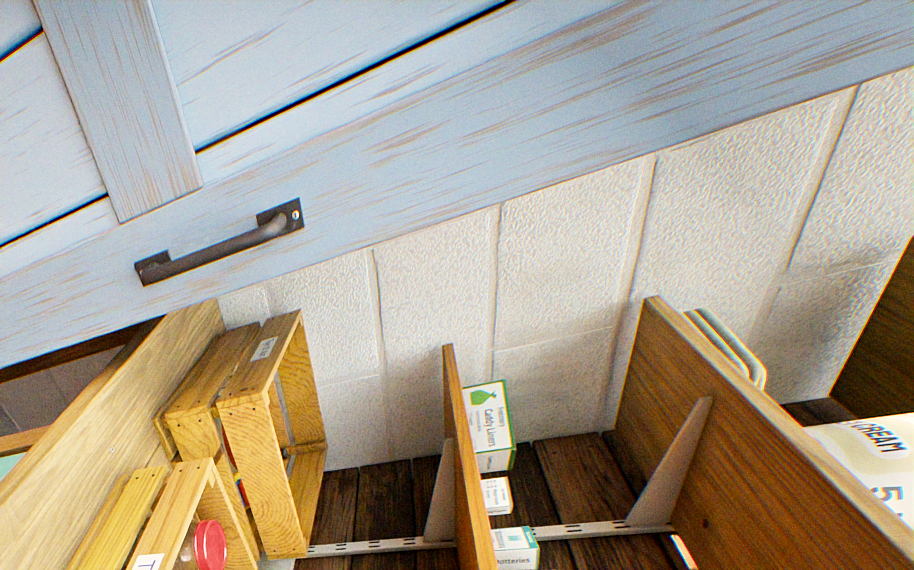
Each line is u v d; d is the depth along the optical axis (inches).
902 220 25.79
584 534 30.51
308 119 14.61
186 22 13.77
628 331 32.35
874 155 24.48
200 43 14.00
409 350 36.68
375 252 32.79
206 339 34.34
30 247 19.40
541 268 31.13
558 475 35.38
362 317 35.87
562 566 29.91
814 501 18.06
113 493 22.54
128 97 15.07
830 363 30.86
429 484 39.62
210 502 22.94
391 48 13.15
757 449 20.93
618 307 31.68
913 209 25.42
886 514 15.82
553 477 35.41
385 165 14.68
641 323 30.77
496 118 13.39
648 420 30.67
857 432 19.36
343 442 43.66
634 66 12.15
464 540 26.11
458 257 31.82
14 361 23.10
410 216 15.40
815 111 23.97
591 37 12.00
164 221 17.26
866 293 28.14
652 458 30.47
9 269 20.26
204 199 16.48
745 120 12.32
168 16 13.78
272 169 15.44
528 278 31.67
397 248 32.30
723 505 23.56
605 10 11.69
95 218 18.04
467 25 12.61
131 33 14.02
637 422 32.23
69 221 18.34
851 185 25.38
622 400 34.36
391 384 38.86
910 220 25.72
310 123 14.66
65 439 20.03
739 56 11.64
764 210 26.81
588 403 36.16
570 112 12.97
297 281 35.24
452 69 13.16
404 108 13.71
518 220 29.73
